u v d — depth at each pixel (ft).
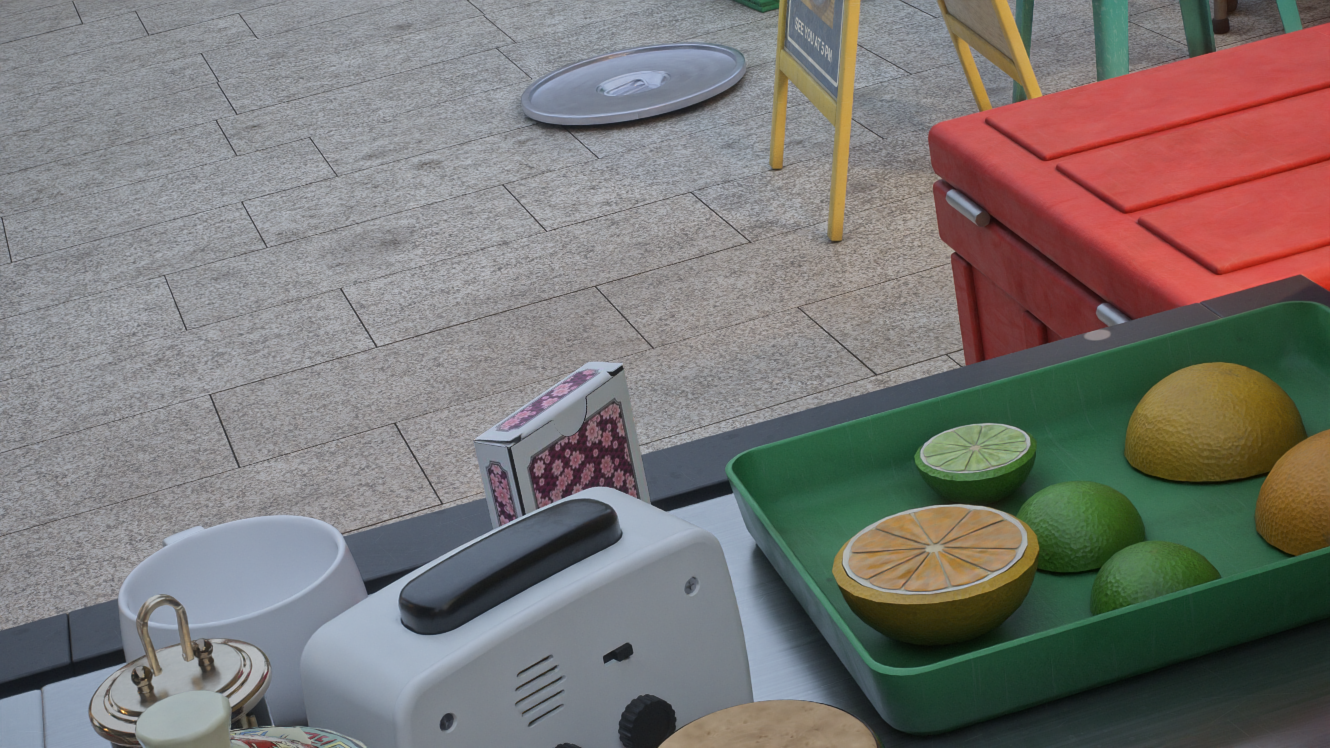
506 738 2.333
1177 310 3.513
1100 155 7.473
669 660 2.446
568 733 2.381
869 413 3.377
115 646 3.134
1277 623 2.618
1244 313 3.187
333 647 2.345
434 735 2.277
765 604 2.905
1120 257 6.772
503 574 2.344
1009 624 2.736
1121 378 3.163
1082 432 3.145
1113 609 2.670
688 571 2.438
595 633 2.377
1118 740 2.510
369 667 2.300
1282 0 12.577
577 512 2.429
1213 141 7.409
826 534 3.012
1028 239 7.405
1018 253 7.525
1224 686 2.567
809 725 2.110
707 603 2.463
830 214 12.191
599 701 2.398
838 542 2.988
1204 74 8.006
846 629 2.617
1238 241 6.652
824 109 12.259
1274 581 2.589
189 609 2.922
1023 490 3.027
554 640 2.346
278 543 2.917
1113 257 6.801
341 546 2.794
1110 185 7.220
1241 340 3.191
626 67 15.543
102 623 3.201
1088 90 8.067
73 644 3.160
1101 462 3.059
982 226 7.735
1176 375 3.029
